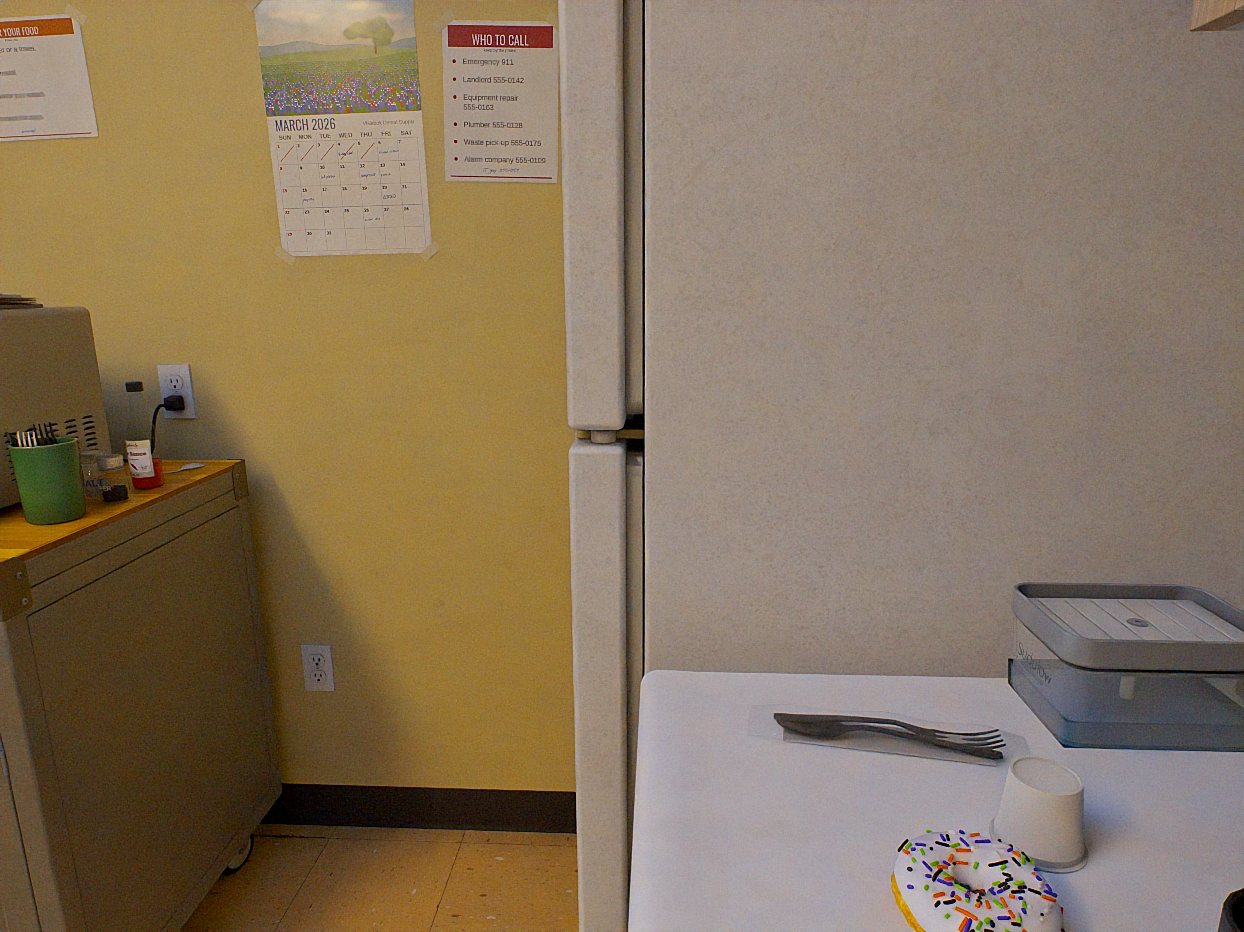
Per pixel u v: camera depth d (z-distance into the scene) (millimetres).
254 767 1634
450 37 1439
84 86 1495
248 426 1631
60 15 1468
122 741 1231
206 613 1458
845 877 428
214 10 1452
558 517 1638
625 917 788
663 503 685
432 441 1616
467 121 1470
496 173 1488
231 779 1546
